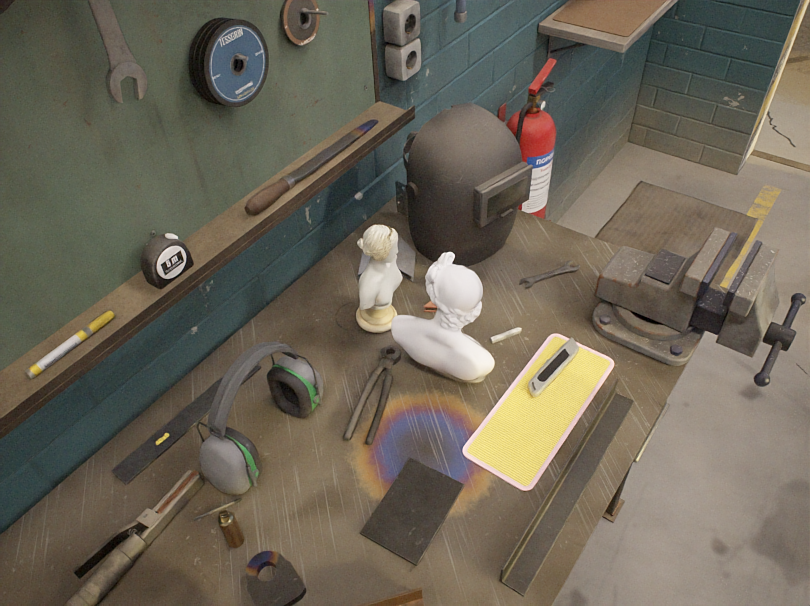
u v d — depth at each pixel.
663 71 2.948
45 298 0.963
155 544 1.040
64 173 0.910
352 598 0.970
